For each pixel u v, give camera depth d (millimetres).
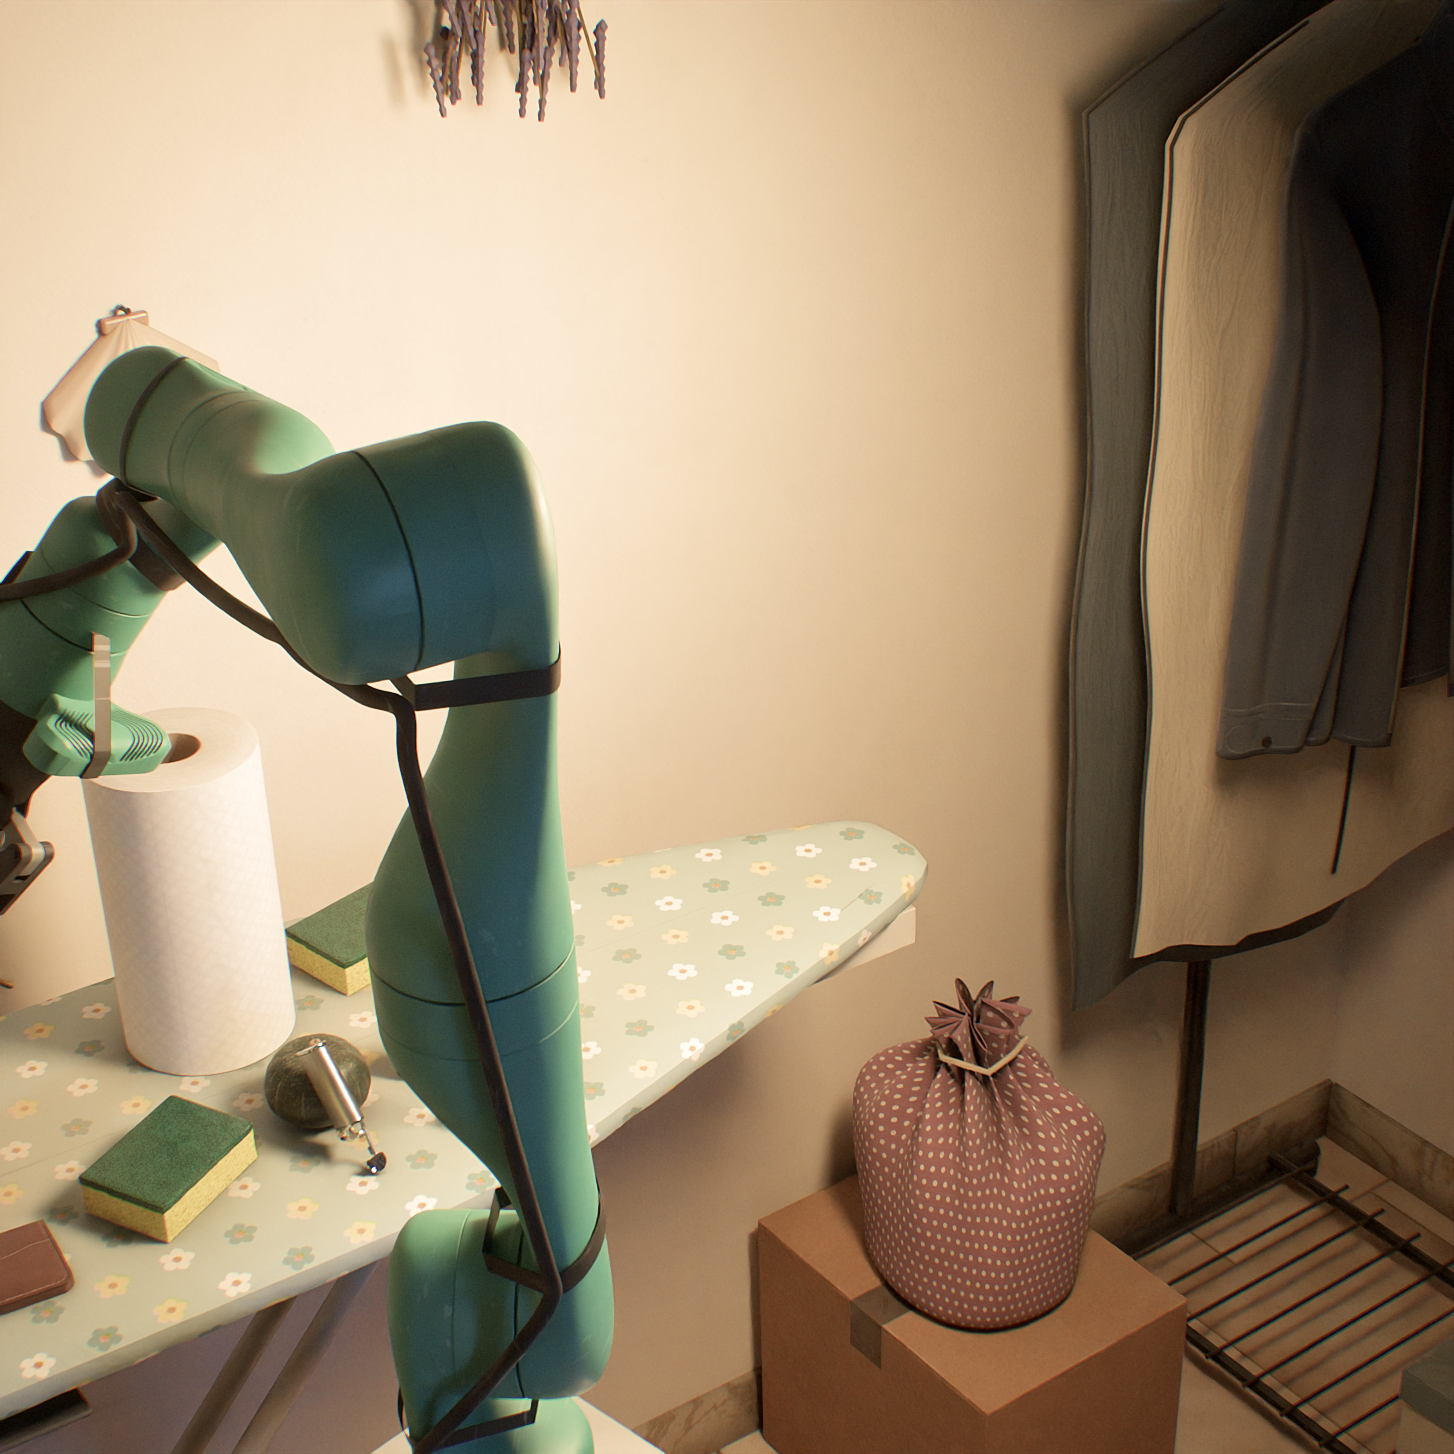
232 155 1790
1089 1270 2435
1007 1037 2290
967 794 2497
